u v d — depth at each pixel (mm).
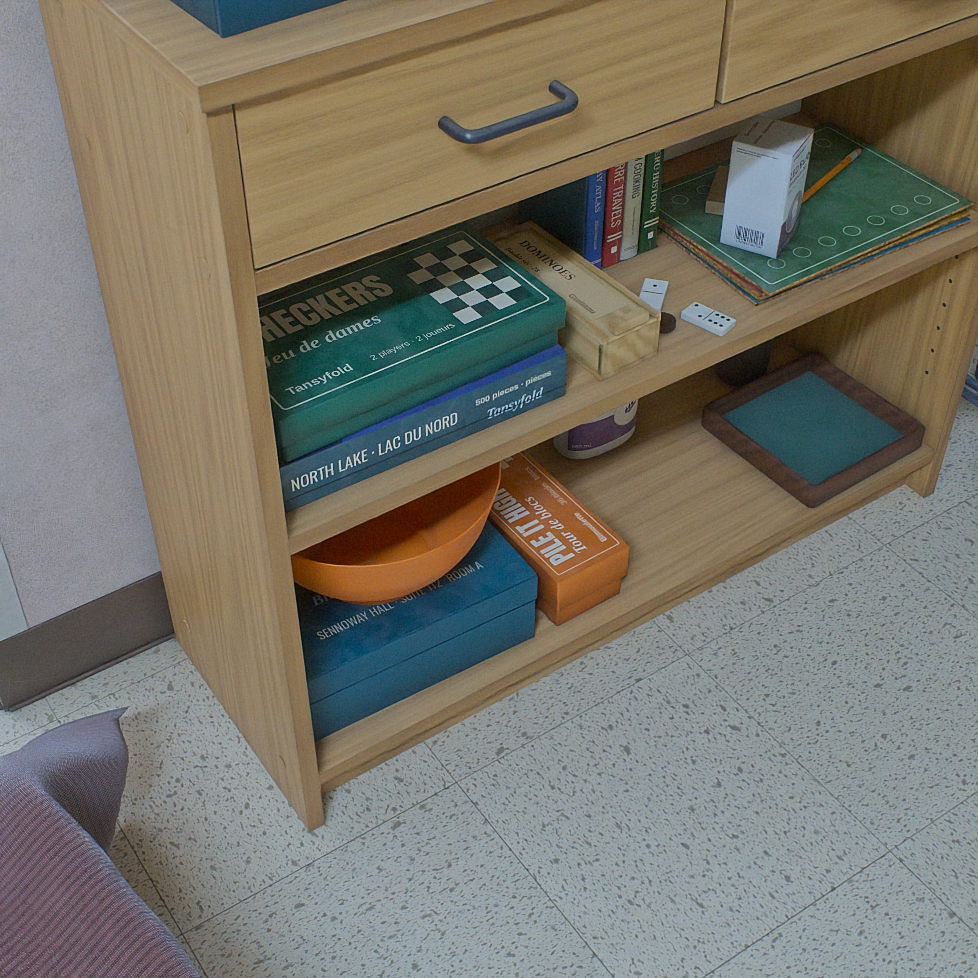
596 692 1558
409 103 993
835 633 1620
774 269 1427
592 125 1104
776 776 1476
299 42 926
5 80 1152
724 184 1517
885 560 1705
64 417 1370
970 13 1292
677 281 1444
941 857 1405
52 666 1540
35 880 1118
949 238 1500
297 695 1293
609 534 1523
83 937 1081
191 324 1104
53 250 1263
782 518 1645
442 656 1445
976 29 1310
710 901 1370
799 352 1876
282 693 1304
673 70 1120
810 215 1500
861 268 1460
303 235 1006
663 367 1340
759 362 1797
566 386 1320
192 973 1045
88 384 1364
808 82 1219
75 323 1318
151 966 1050
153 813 1445
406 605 1422
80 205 1253
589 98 1086
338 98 957
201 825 1434
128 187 1105
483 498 1423
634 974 1315
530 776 1477
